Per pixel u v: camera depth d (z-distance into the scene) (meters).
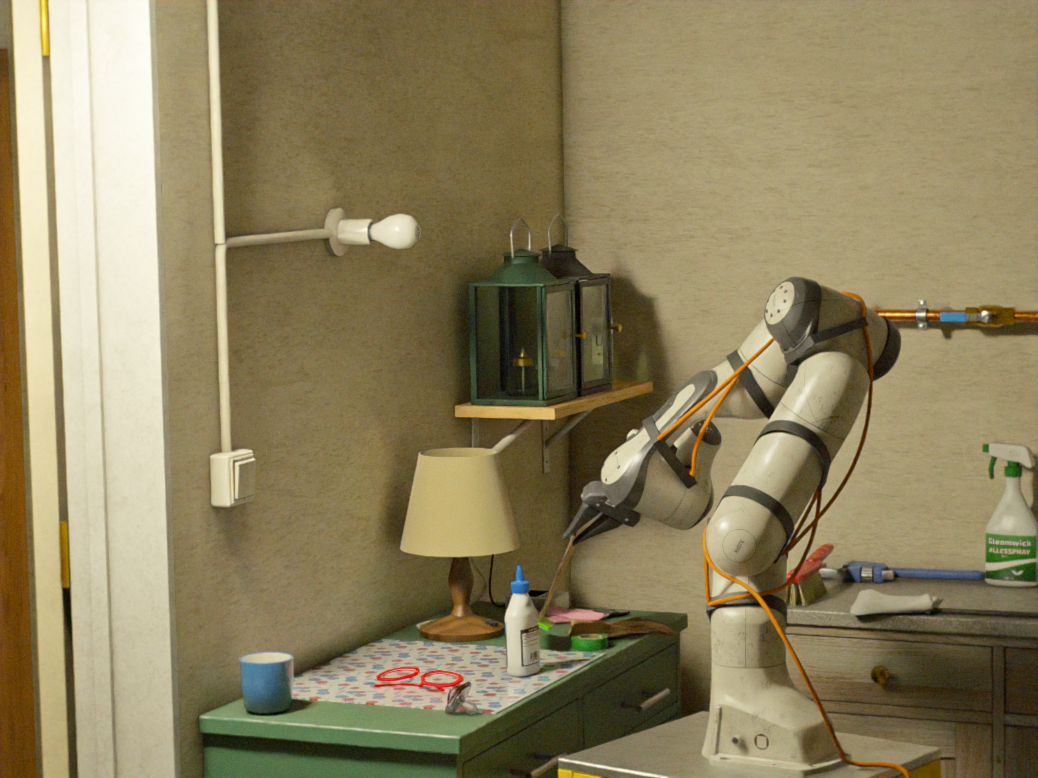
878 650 4.553
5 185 4.868
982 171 4.815
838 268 4.945
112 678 3.804
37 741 5.022
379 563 4.405
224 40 3.872
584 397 4.785
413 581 4.534
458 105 4.669
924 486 4.921
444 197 4.621
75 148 3.728
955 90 4.820
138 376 3.737
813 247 4.960
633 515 4.119
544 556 5.098
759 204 4.994
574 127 5.131
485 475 4.343
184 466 3.789
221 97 3.868
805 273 4.972
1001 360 4.837
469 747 3.698
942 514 4.912
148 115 3.686
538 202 5.030
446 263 4.635
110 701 3.802
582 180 5.136
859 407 3.679
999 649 4.466
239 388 3.938
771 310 3.715
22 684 4.956
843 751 3.741
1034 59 4.756
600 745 3.844
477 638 4.361
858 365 3.672
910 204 4.876
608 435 5.169
